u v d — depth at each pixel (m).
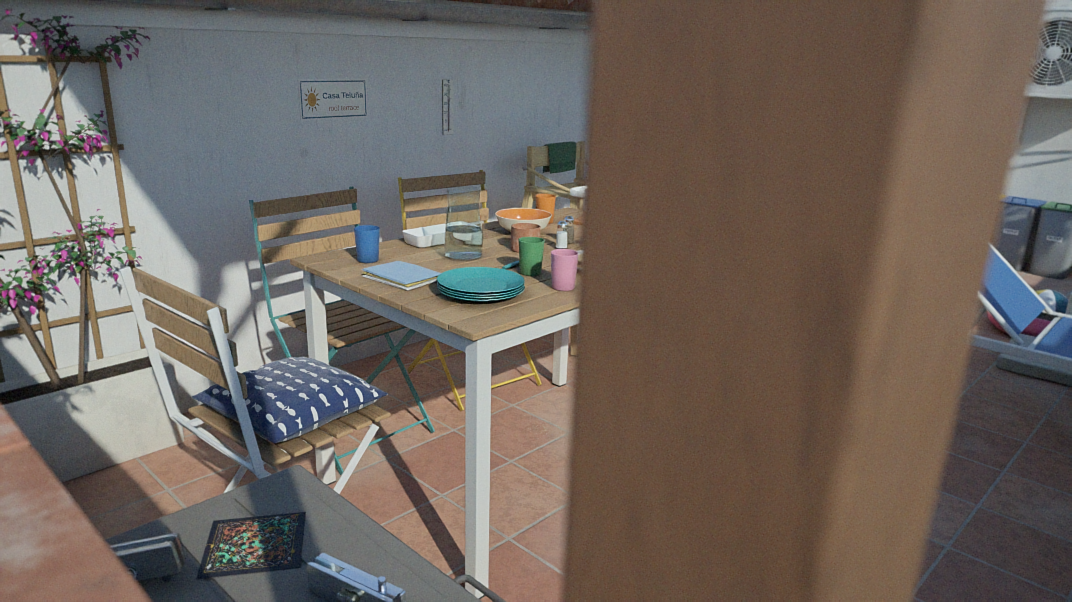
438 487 2.407
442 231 2.470
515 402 2.997
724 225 0.145
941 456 0.187
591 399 0.180
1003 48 0.140
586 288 0.174
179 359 1.713
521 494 2.384
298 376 1.861
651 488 0.173
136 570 1.137
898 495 0.166
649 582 0.179
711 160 0.144
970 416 3.001
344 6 2.700
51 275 2.401
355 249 2.290
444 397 3.020
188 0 2.335
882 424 0.144
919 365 0.152
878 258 0.127
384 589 1.079
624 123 0.157
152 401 2.509
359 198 3.150
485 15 3.162
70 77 2.306
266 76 2.741
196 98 2.585
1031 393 3.227
